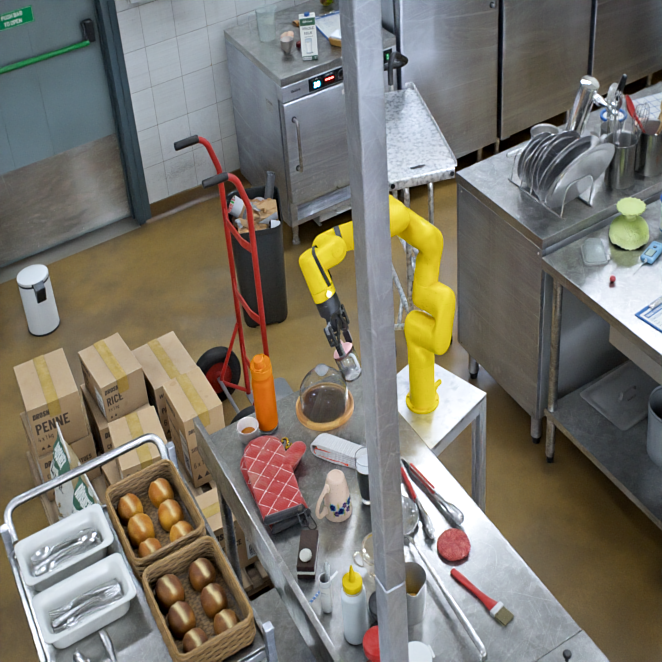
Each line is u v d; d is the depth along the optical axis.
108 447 4.297
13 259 5.926
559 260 3.870
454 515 2.921
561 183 3.862
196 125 6.073
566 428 4.126
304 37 5.303
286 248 5.794
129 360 4.294
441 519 2.921
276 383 4.906
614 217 4.052
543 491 4.230
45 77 5.603
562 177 3.828
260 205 5.158
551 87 6.224
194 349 5.177
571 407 4.215
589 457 4.027
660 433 3.842
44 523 4.371
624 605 3.774
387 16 5.561
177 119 5.993
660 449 3.877
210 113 6.090
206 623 2.668
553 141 3.937
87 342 5.310
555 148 3.960
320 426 3.238
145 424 3.980
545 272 3.971
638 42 6.454
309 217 5.725
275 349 5.112
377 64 1.333
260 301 4.234
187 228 6.061
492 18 5.777
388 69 4.916
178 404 4.133
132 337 5.305
